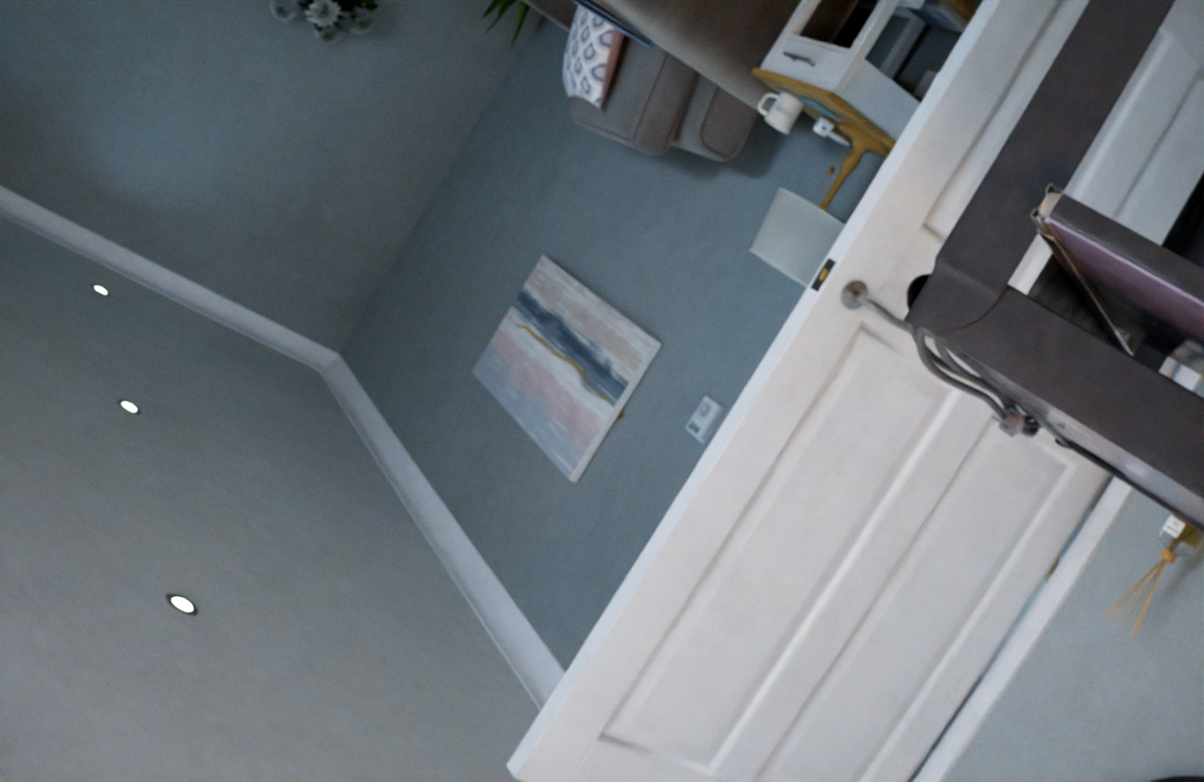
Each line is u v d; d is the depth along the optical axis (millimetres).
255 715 2937
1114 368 853
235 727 2832
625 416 4441
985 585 2847
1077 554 2855
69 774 2300
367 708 3312
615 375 4520
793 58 3734
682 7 3856
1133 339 1204
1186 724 2503
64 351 4460
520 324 5174
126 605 3052
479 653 4137
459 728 3521
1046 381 872
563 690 2477
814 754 2803
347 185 6283
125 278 5877
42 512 3228
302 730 3002
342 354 6524
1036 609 2879
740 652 2608
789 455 2492
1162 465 828
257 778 2689
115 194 5867
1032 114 903
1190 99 2616
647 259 4736
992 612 2876
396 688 3530
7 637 2596
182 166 5947
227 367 5517
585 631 4128
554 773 2517
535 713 3932
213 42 5814
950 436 2636
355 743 3096
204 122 5920
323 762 2919
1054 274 960
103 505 3496
